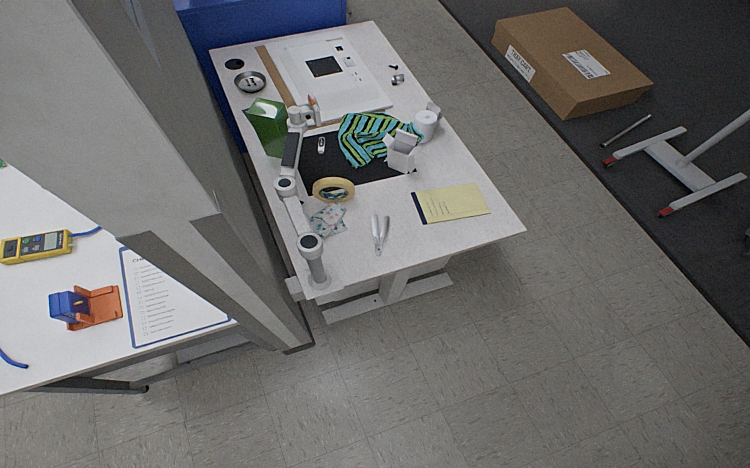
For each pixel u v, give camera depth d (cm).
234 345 150.1
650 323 176.9
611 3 298.2
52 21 23.9
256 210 138.6
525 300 180.5
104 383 129.6
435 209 116.7
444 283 180.5
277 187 82.1
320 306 176.4
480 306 178.5
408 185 121.6
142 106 31.6
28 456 145.4
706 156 226.2
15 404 153.7
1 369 90.6
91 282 101.4
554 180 214.7
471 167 125.8
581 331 174.2
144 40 44.2
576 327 175.1
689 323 177.4
